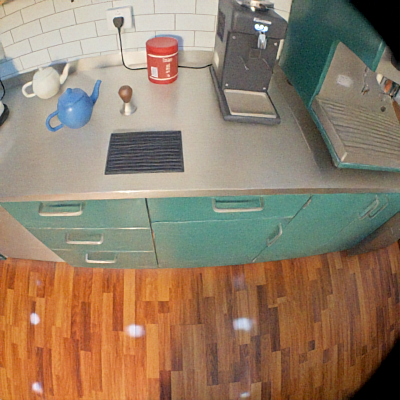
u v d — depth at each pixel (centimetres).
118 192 58.1
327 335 110.3
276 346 111.8
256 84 69.1
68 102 60.7
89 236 87.5
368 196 66.8
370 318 109.7
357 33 32.3
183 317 124.0
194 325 121.5
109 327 120.8
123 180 59.5
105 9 65.3
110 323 122.0
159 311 125.9
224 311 124.9
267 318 121.0
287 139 66.6
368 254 134.6
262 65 62.5
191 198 65.3
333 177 59.8
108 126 69.2
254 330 118.1
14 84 87.0
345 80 54.3
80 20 67.7
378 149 51.0
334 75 53.9
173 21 72.0
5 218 79.1
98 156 63.5
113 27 69.0
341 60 48.4
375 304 114.2
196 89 78.0
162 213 72.4
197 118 70.3
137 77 82.6
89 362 109.4
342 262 134.0
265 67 63.0
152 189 58.1
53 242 94.1
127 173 60.1
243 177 59.6
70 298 128.3
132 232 84.3
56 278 134.1
